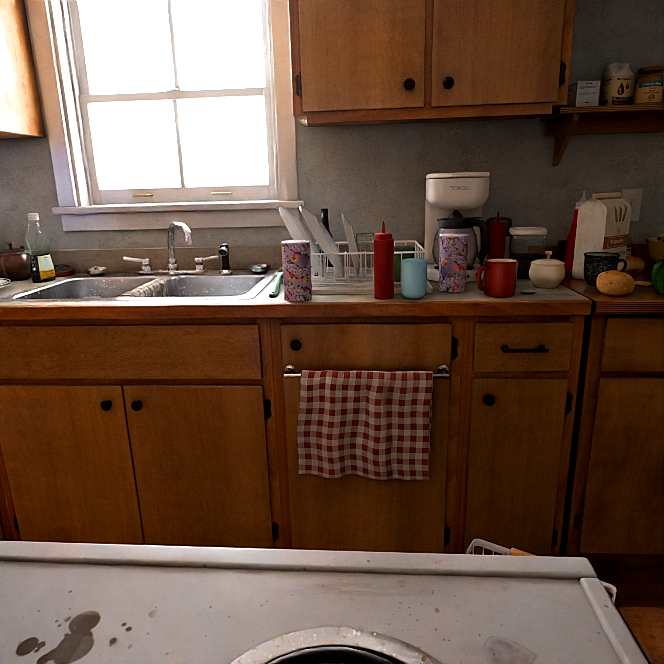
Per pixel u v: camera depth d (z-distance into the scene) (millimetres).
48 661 344
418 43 1480
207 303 1440
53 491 1648
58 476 1632
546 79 1479
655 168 1825
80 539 1690
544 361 1413
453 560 420
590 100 1650
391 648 345
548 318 1393
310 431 1459
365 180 1911
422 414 1416
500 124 1825
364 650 347
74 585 410
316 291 1508
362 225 1955
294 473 1565
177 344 1482
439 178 1613
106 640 359
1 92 1717
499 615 370
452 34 1467
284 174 1912
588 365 1434
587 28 1726
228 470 1579
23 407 1575
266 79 1941
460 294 1462
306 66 1518
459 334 1423
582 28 1728
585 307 1345
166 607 386
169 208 1957
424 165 1881
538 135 1826
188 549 442
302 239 1541
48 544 453
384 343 1434
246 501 1604
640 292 1423
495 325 1397
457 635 355
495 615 371
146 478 1609
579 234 1605
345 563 420
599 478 1502
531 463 1497
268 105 1934
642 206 1862
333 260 1544
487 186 1560
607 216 1531
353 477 1553
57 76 1885
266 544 1640
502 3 1437
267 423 1540
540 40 1454
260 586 404
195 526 1643
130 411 1551
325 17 1480
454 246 1451
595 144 1819
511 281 1392
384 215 1939
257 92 1924
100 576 419
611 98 1671
